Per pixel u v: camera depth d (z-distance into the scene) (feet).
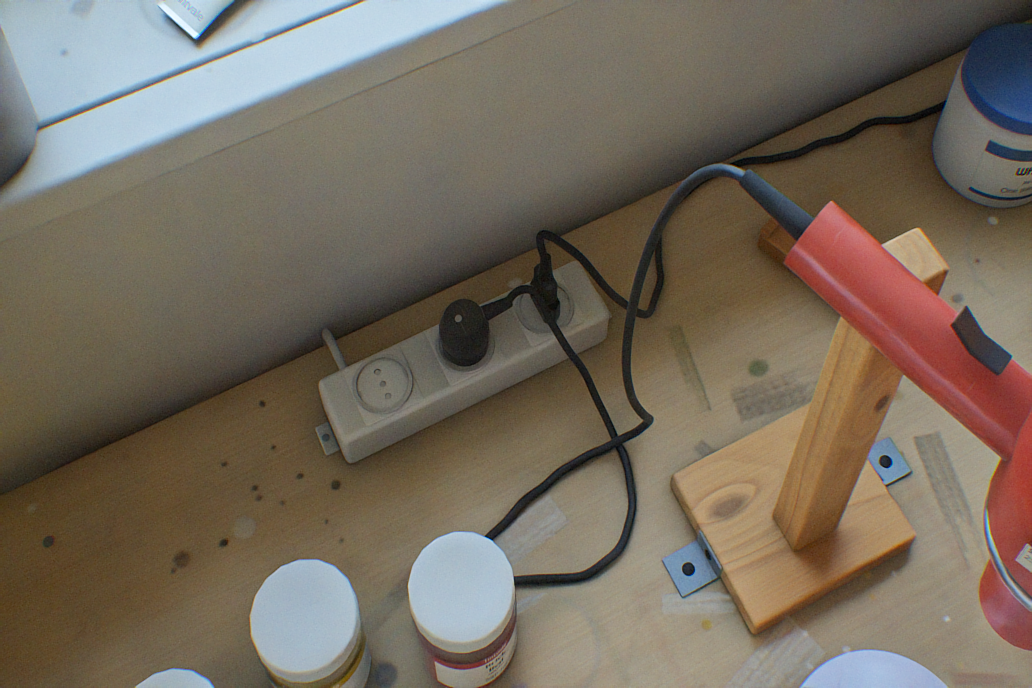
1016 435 1.876
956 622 2.912
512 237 3.455
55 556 3.022
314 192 2.940
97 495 3.099
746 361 3.260
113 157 2.390
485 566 2.684
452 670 2.719
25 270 2.682
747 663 2.871
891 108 3.669
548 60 3.000
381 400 3.077
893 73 3.790
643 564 2.992
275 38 2.533
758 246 3.424
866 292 1.942
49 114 2.440
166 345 3.083
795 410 3.122
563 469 3.093
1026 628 2.083
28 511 3.080
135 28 2.549
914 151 3.590
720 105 3.476
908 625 2.910
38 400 3.003
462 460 3.132
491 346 3.142
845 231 1.972
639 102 3.290
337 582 2.670
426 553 2.699
